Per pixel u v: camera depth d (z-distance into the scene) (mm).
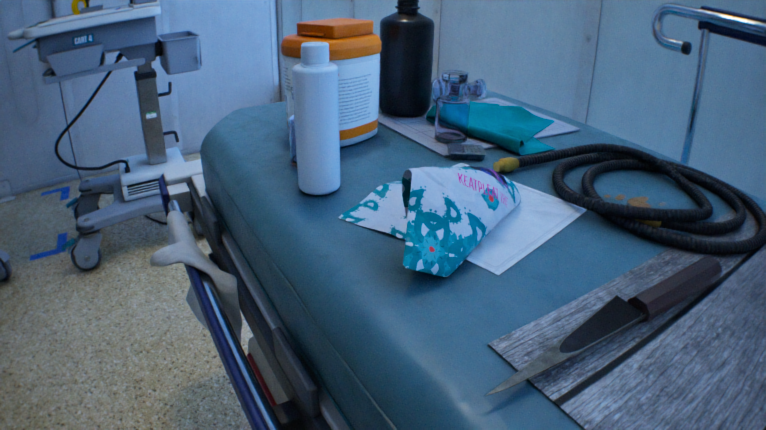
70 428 1021
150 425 1074
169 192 887
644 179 629
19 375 1147
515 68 1235
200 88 2611
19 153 2170
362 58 661
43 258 1702
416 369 327
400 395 321
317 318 409
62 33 1289
